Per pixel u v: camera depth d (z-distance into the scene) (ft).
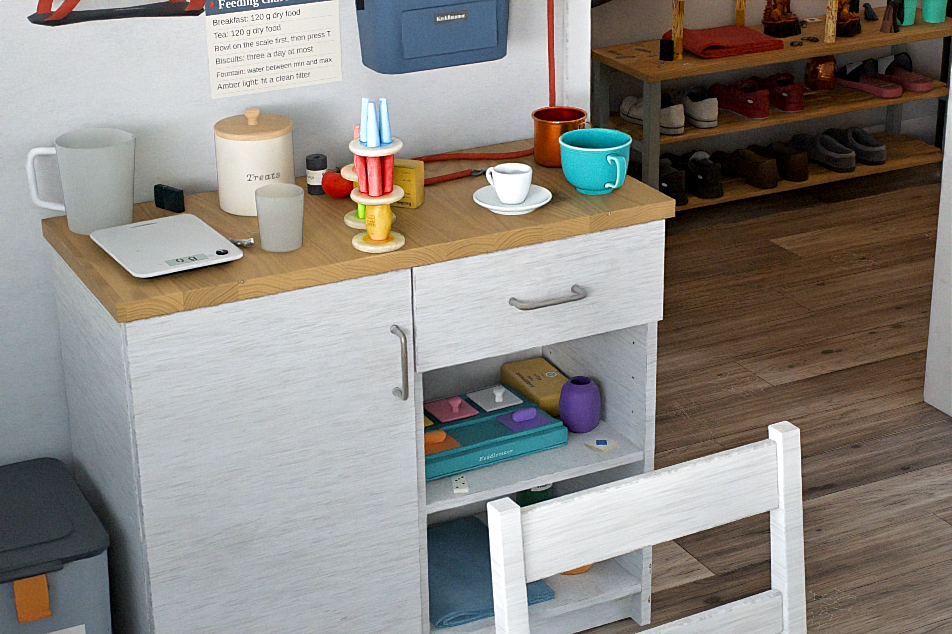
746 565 11.413
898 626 10.746
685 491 6.589
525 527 6.292
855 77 17.796
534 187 9.770
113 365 8.913
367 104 8.920
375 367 9.291
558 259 9.572
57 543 9.017
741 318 15.050
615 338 10.415
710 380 13.945
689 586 11.194
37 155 9.562
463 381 11.099
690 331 14.818
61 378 10.043
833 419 13.293
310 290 8.976
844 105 17.350
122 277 8.819
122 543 9.461
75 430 9.977
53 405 10.075
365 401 9.332
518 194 9.550
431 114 10.524
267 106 10.051
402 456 9.546
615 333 10.404
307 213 9.629
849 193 17.894
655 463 12.699
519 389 10.913
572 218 9.494
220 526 9.195
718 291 15.602
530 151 10.464
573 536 6.396
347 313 9.113
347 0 10.053
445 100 10.534
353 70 10.211
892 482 12.390
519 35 10.609
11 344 9.847
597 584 10.672
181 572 9.182
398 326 9.271
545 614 10.434
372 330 9.210
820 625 10.769
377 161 8.907
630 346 10.277
